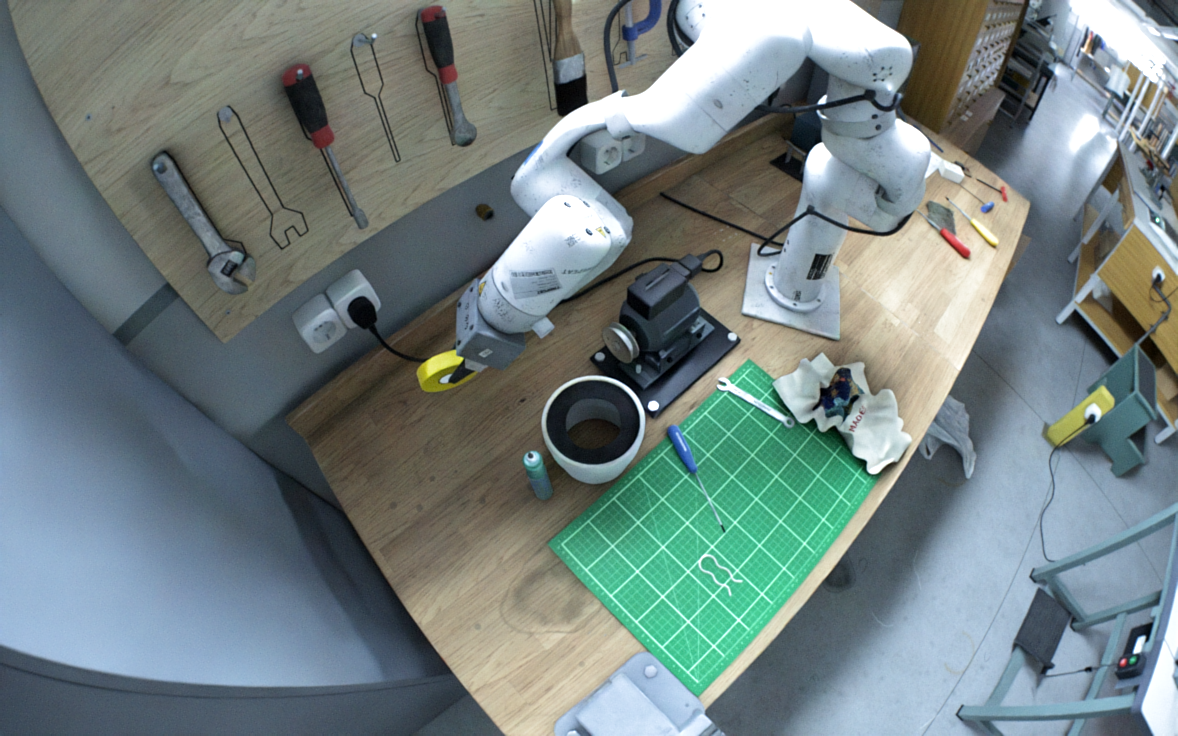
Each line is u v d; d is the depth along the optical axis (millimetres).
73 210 293
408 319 835
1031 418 1681
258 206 469
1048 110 3740
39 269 265
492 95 597
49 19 119
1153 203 1311
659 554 658
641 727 476
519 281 448
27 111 172
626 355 739
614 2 594
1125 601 1163
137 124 289
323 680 427
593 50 646
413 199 635
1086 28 4614
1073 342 1889
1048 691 1082
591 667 587
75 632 152
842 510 673
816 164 625
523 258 437
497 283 463
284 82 367
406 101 517
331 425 775
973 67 1294
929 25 1191
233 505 519
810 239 723
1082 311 1762
